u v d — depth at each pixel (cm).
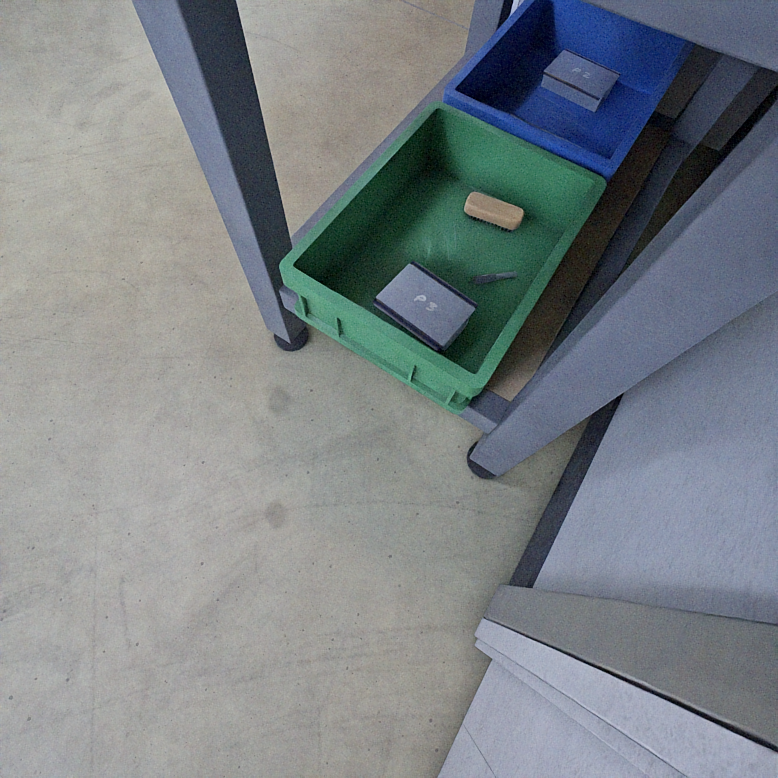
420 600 70.9
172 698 65.0
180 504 75.6
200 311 90.4
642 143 83.1
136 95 114.7
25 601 69.3
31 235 96.5
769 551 29.4
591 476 67.5
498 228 72.3
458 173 75.1
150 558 72.2
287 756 62.8
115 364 85.3
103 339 87.3
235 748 63.0
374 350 60.4
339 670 66.9
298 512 75.7
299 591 70.9
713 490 38.3
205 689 65.5
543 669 43.2
